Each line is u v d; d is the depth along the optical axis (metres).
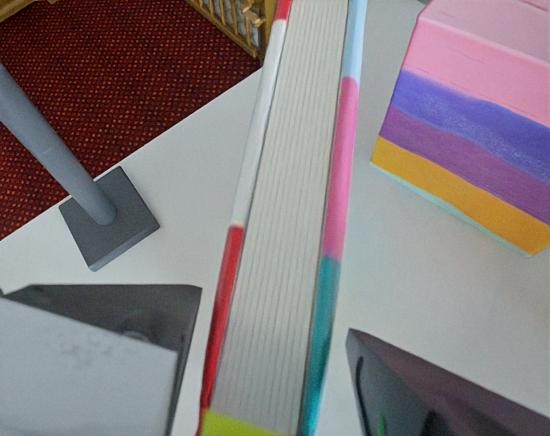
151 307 0.092
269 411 0.099
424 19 0.201
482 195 0.255
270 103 0.142
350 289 0.284
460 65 0.205
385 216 0.301
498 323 0.254
